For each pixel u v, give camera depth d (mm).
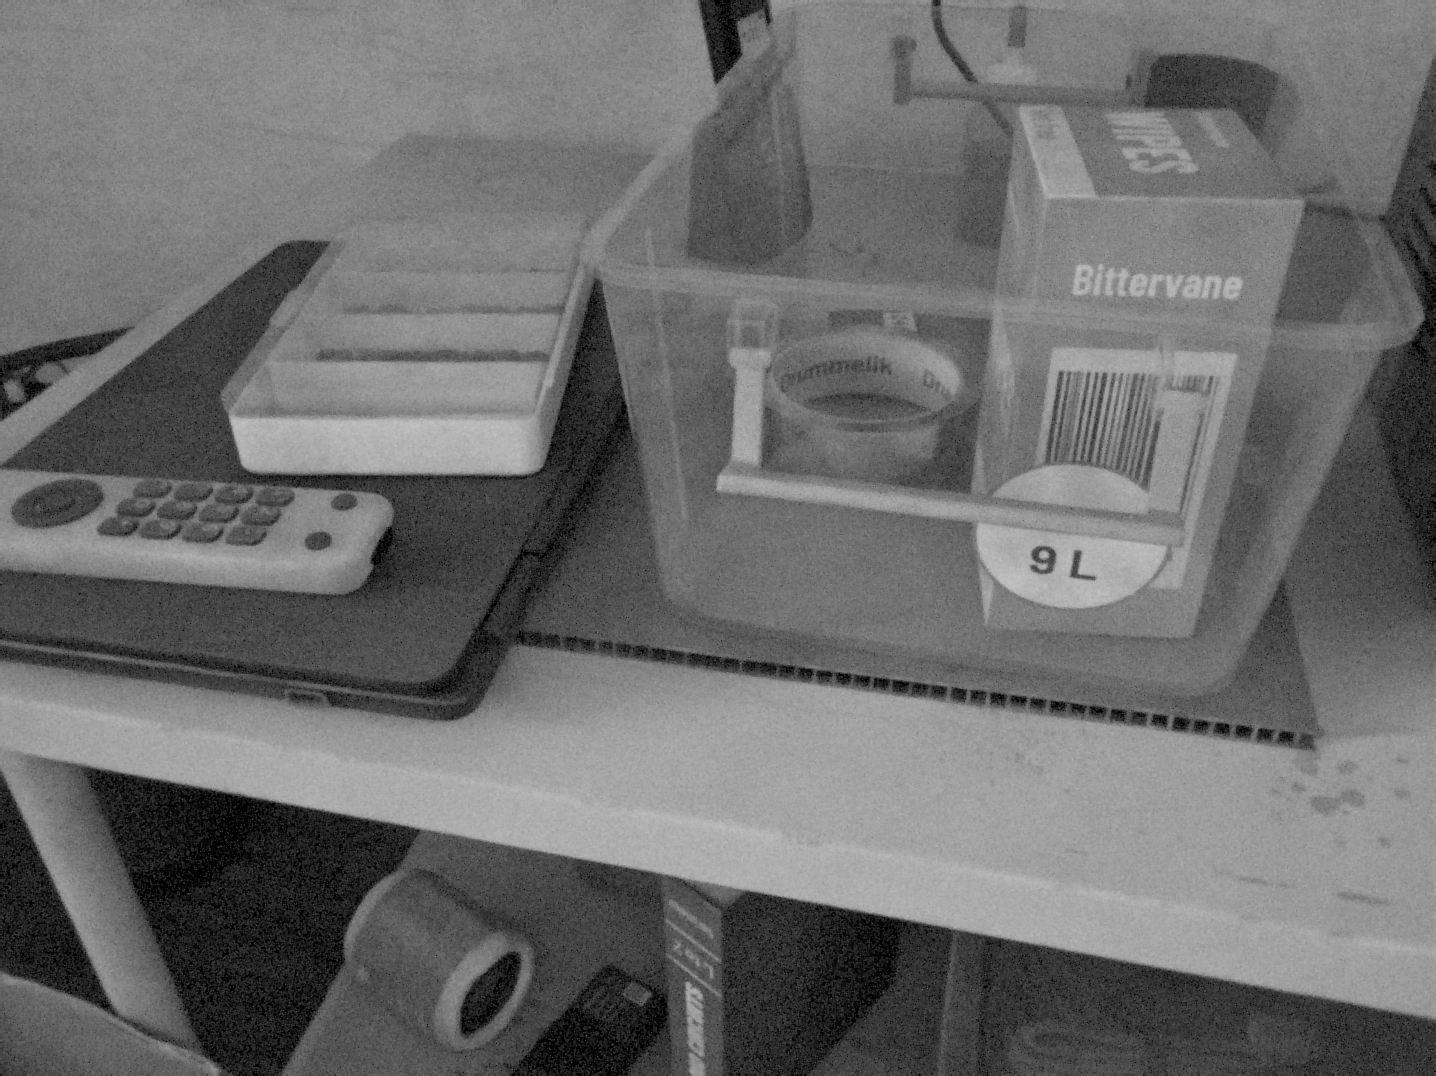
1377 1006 361
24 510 445
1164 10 798
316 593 435
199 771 434
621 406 543
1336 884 364
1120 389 384
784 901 694
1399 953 347
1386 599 471
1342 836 378
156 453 514
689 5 867
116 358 651
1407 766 401
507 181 859
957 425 507
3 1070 749
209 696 437
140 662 419
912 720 422
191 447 517
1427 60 779
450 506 478
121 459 510
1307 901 359
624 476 535
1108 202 352
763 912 680
